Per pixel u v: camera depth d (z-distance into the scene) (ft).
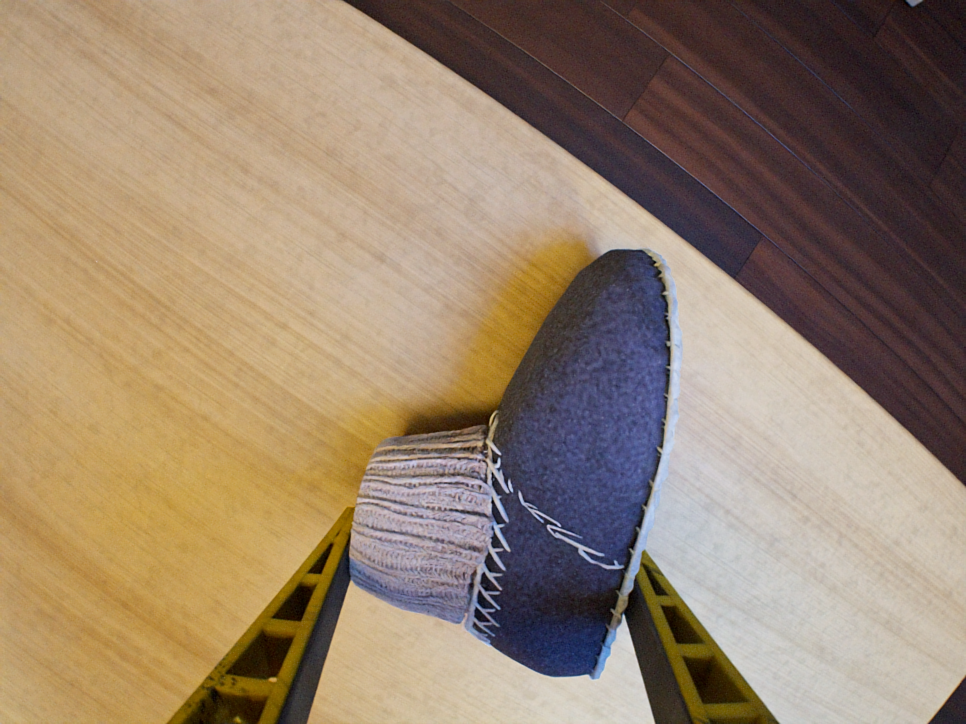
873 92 2.841
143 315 0.524
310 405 0.542
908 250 2.961
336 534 0.436
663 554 0.578
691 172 2.856
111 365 0.528
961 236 2.967
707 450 0.566
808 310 2.973
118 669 0.568
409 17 2.700
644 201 2.864
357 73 0.507
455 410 0.549
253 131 0.509
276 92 0.506
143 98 0.499
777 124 2.844
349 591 0.567
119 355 0.528
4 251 0.509
